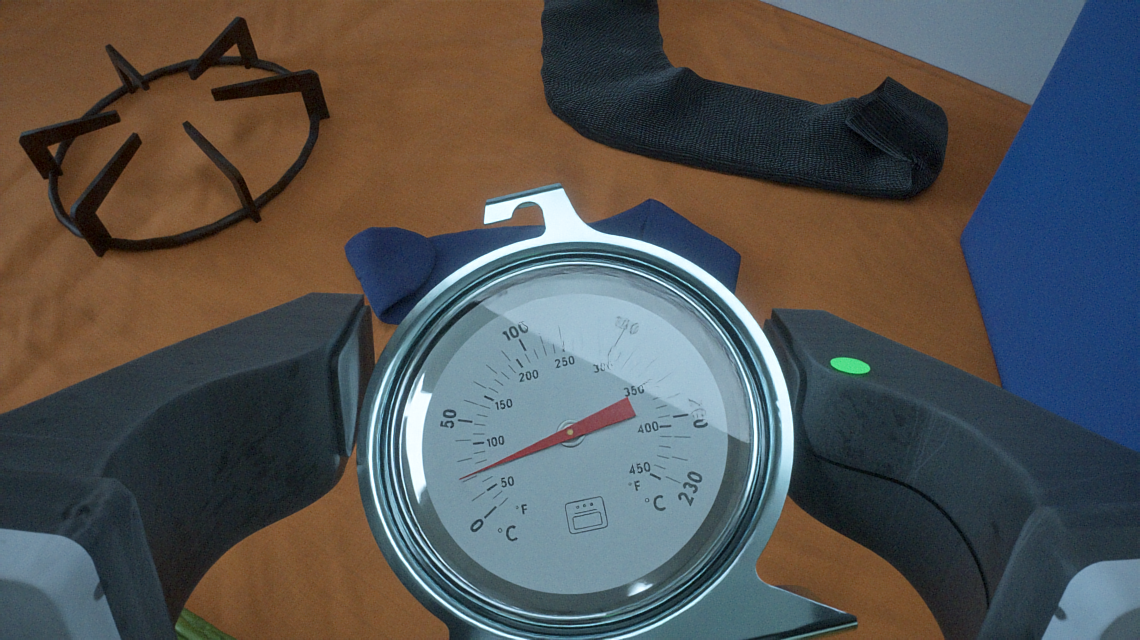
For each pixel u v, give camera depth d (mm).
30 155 452
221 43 497
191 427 79
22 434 67
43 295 413
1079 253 313
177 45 559
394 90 522
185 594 80
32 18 593
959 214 457
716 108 500
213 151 426
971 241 422
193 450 80
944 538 81
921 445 83
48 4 605
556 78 518
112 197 460
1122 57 281
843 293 419
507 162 478
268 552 328
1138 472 67
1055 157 335
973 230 420
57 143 492
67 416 71
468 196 460
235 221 441
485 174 472
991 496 73
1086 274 307
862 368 90
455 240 435
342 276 422
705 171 475
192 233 432
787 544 333
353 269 425
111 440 67
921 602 316
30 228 444
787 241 441
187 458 79
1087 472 68
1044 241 343
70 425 69
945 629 80
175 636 52
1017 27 493
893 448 86
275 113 507
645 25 558
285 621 310
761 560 329
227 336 93
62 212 443
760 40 563
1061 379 323
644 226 443
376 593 319
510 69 536
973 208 461
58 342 393
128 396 76
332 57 546
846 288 421
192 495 81
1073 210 319
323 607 314
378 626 310
